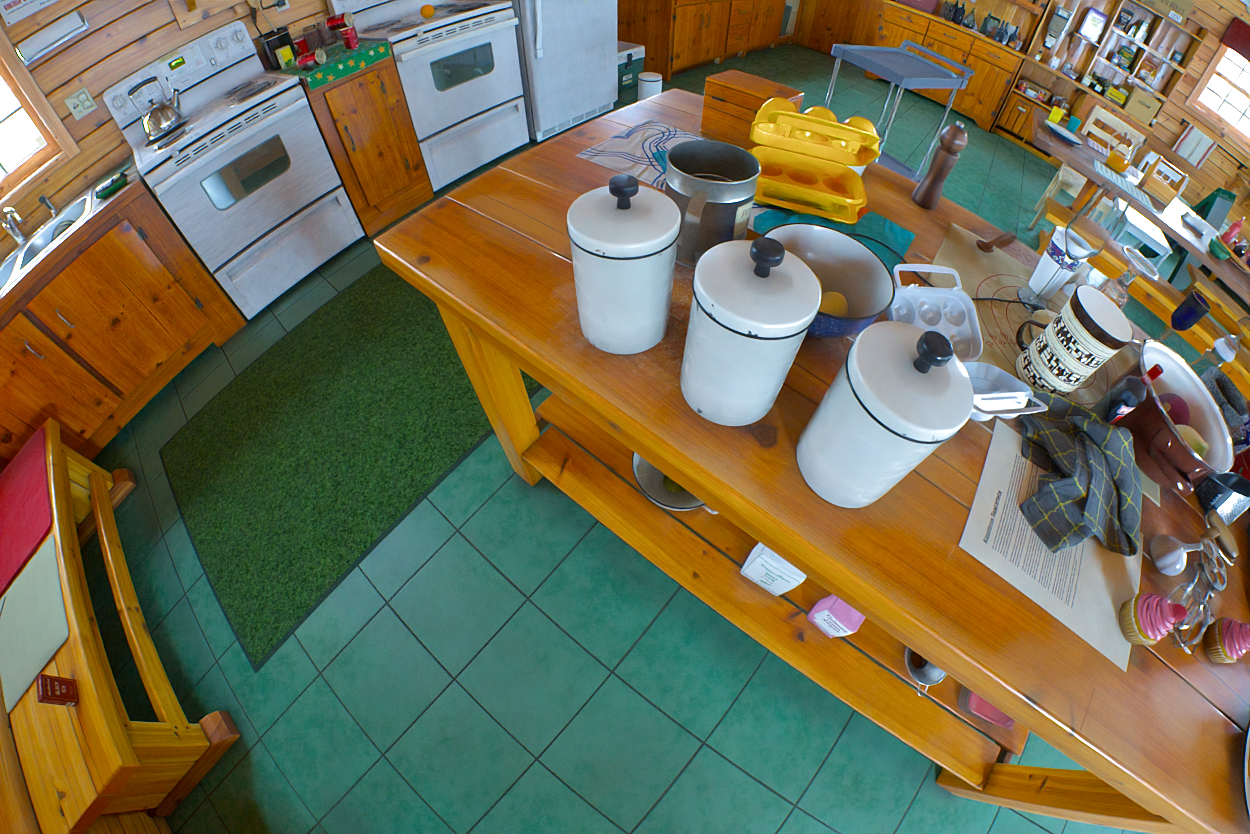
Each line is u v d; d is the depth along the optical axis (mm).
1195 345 1523
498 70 2073
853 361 337
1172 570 352
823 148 702
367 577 1238
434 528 1330
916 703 890
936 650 383
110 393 1301
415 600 1211
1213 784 226
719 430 485
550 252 635
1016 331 588
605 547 1318
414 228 676
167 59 1103
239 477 1378
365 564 1257
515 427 1130
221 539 1250
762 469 461
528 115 2465
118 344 1258
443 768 974
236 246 1538
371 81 1579
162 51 1100
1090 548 404
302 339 1730
